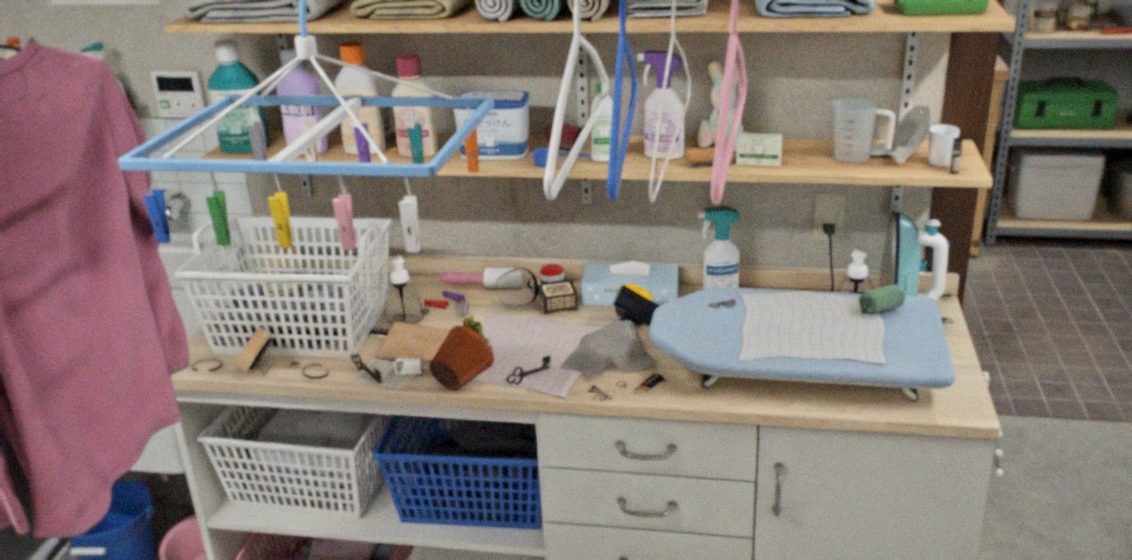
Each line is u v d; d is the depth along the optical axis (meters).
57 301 1.423
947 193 2.426
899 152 2.239
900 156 2.234
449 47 2.478
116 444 1.556
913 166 2.221
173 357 1.693
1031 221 4.732
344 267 2.574
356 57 2.347
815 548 2.236
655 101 2.275
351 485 2.565
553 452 2.242
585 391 2.198
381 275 2.510
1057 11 4.374
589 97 2.474
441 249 2.721
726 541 2.269
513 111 2.311
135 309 1.561
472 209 2.655
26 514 1.487
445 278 2.648
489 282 2.626
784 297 2.360
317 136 1.234
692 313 2.312
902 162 2.216
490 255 2.705
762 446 2.145
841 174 2.195
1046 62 4.779
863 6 2.083
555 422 2.207
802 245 2.548
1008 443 3.395
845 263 2.549
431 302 2.568
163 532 3.158
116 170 1.502
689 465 2.198
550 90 2.482
